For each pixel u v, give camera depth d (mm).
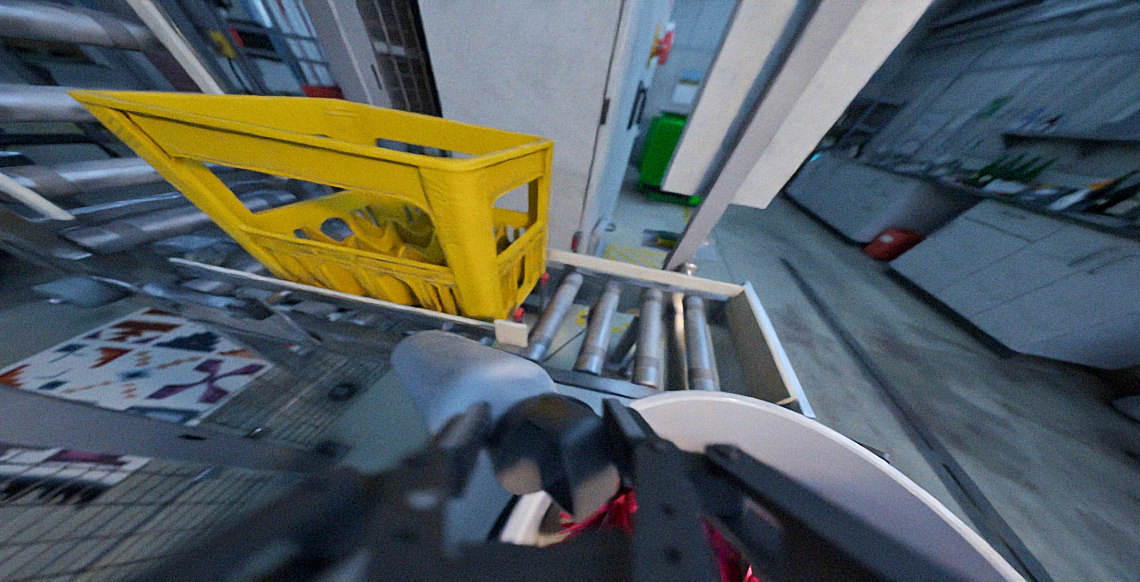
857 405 1221
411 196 278
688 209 3359
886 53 386
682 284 661
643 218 2850
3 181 349
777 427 209
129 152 2337
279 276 449
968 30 3205
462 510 295
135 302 490
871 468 180
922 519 165
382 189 278
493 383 138
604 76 588
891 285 2359
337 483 60
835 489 203
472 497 305
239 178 2229
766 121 437
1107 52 2084
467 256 327
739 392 541
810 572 51
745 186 561
